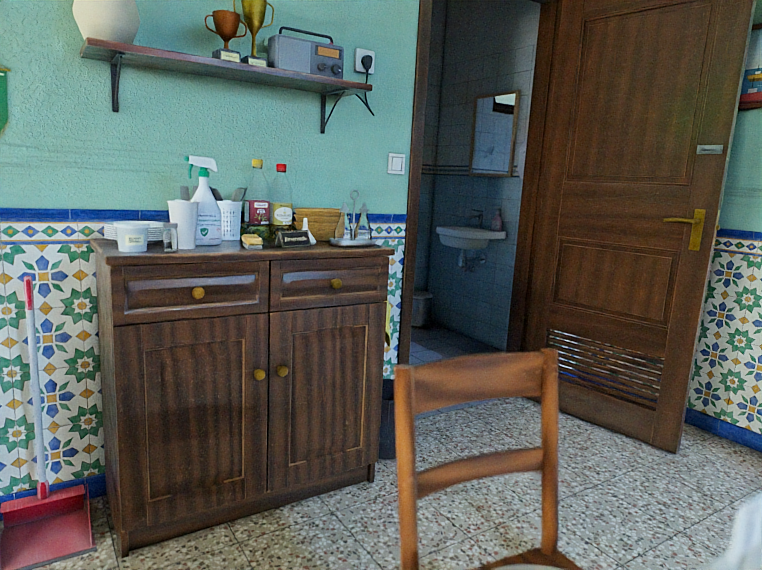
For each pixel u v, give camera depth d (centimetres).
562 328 273.2
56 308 169.9
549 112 274.3
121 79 167.6
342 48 190.1
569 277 268.4
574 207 262.6
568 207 264.9
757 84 238.9
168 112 176.6
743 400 251.8
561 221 268.3
